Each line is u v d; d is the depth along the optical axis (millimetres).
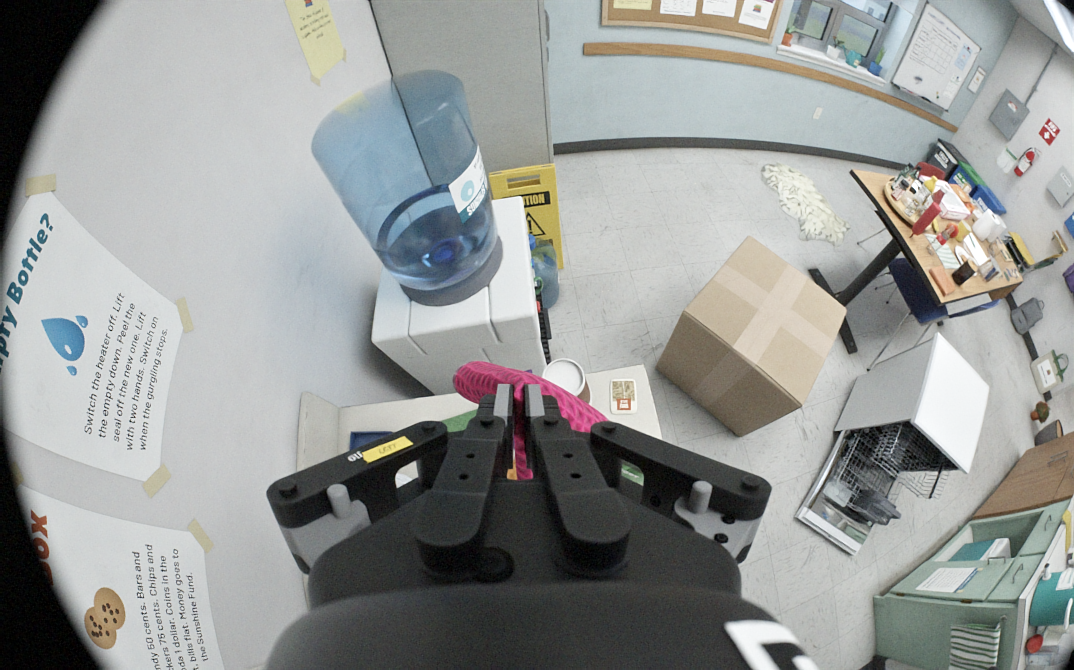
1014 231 1588
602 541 51
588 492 65
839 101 1930
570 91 1856
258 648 195
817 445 1390
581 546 51
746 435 1429
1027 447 1183
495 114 1205
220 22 184
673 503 88
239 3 200
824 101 1949
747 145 2377
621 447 99
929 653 534
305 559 52
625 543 54
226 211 323
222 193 309
